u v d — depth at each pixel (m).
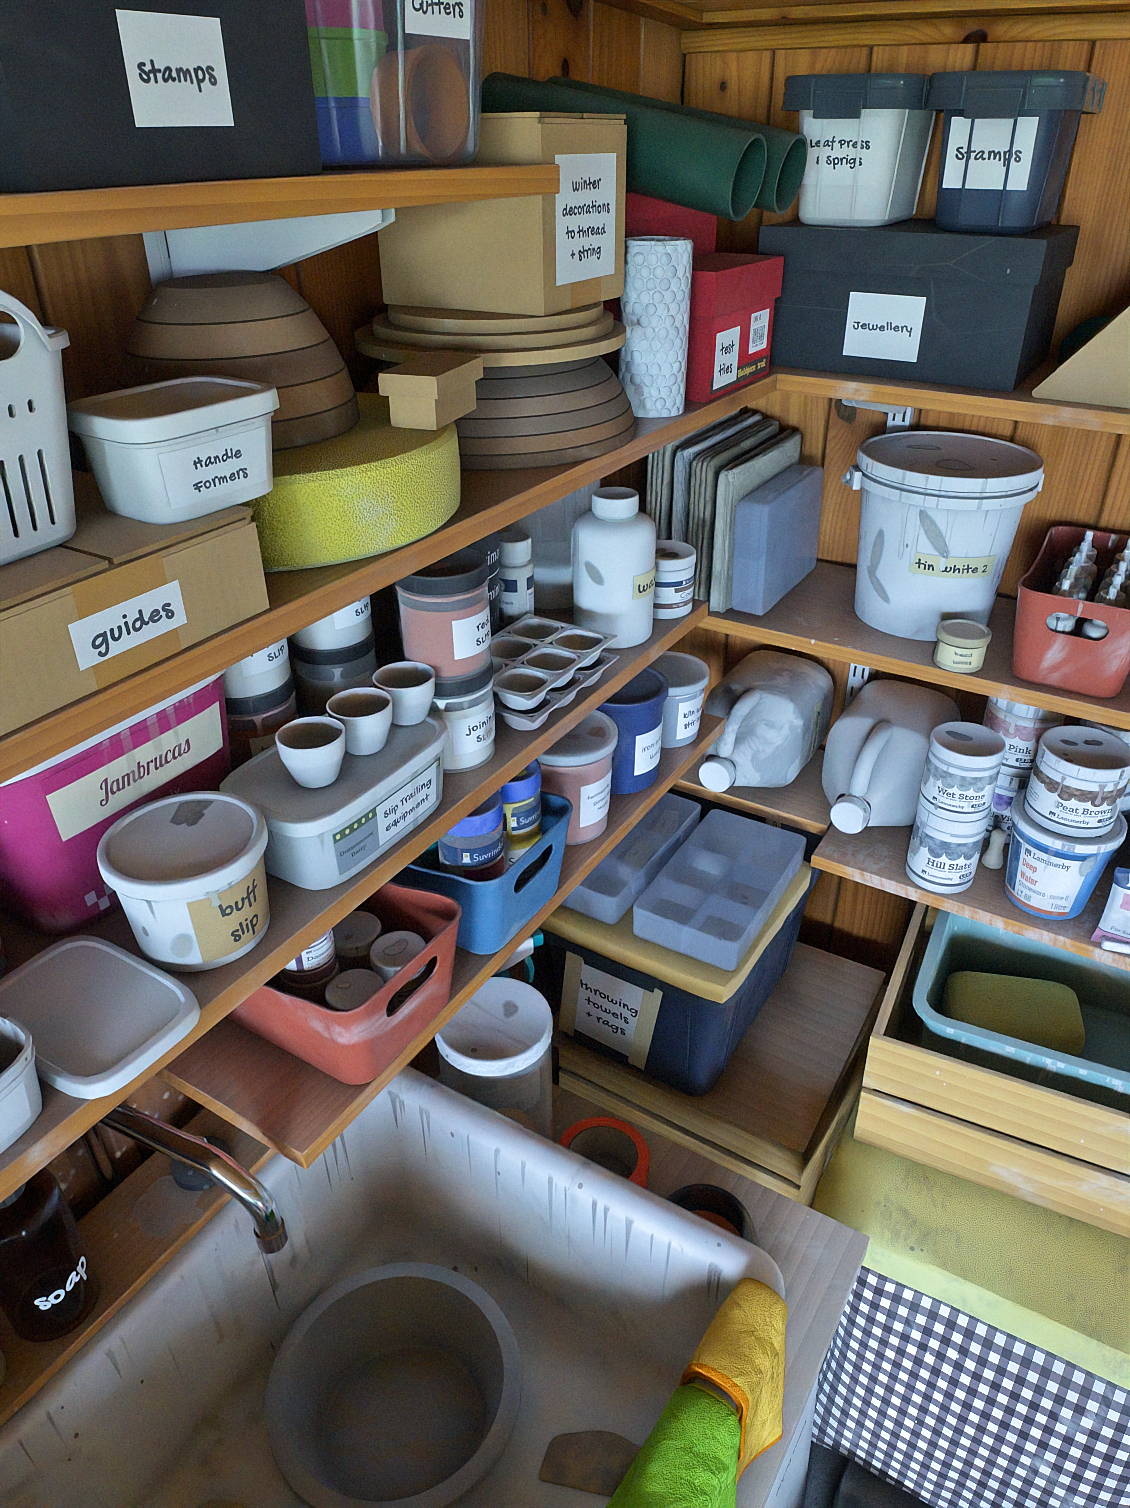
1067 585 1.015
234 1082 0.779
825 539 1.368
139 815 0.637
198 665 0.496
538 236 0.713
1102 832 1.106
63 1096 0.539
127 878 0.580
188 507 0.487
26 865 0.610
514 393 0.740
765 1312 0.767
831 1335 1.007
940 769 1.143
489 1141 0.916
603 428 0.773
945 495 1.054
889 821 1.265
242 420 0.492
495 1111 0.943
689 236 0.957
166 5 0.418
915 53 1.065
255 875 0.618
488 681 0.790
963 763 1.120
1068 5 0.946
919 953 1.423
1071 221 1.060
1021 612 1.031
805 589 1.285
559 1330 0.975
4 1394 0.709
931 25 1.040
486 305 0.759
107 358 0.676
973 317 0.956
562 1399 0.925
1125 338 0.887
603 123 0.739
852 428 1.283
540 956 1.533
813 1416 1.342
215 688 0.688
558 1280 0.958
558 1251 0.934
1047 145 0.889
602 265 0.789
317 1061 0.777
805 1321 1.018
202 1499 0.854
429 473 0.606
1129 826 1.321
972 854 1.186
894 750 1.250
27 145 0.387
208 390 0.509
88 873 0.640
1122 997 1.257
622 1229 0.861
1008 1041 1.103
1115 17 0.959
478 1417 0.910
